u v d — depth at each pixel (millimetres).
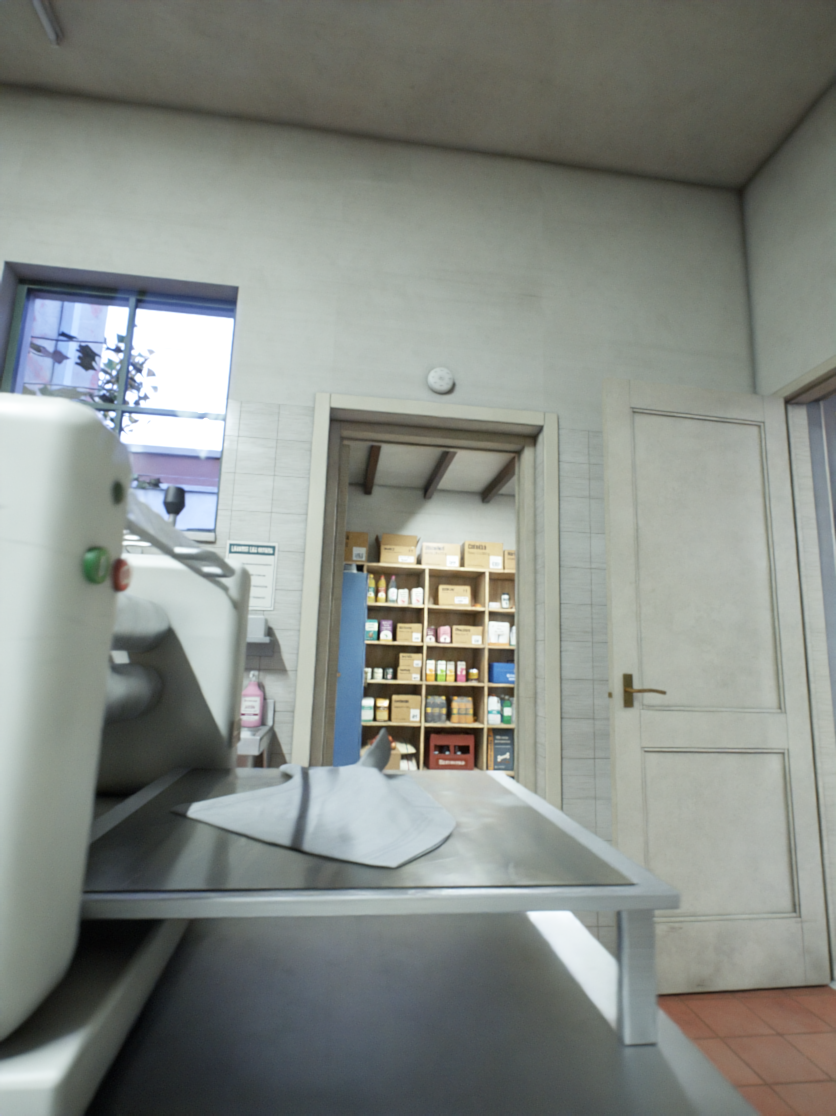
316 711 2258
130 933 336
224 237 2418
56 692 251
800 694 2237
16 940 233
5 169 2345
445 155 2622
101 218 2363
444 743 5280
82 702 268
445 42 2185
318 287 2435
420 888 326
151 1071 296
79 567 263
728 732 2163
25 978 235
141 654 674
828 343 2239
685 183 2767
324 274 2449
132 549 2158
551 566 2349
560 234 2631
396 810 432
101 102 2448
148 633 609
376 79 2332
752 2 2021
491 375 2471
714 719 2162
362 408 2357
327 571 2354
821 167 2321
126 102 2463
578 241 2637
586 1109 280
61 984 282
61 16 2140
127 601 552
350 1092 286
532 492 2525
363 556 5449
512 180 2646
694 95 2353
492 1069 306
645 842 2048
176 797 511
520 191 2641
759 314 2630
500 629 5526
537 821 472
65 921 263
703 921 2035
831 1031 1812
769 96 2346
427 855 379
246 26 2153
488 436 2542
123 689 542
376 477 5759
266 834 404
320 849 377
